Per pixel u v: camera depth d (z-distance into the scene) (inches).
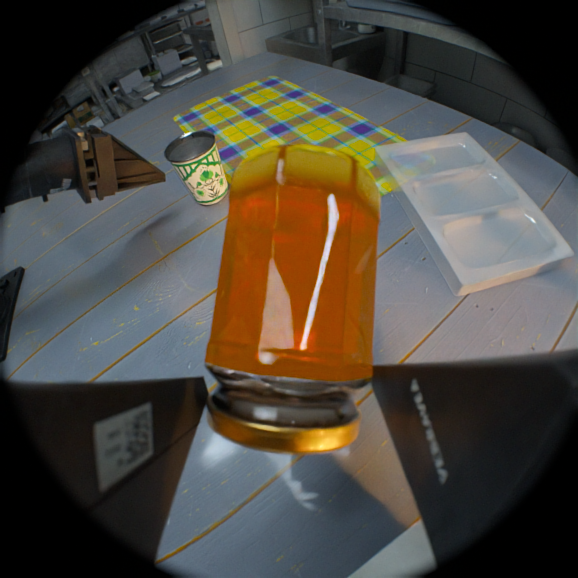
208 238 15.79
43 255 17.42
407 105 21.21
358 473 9.04
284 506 8.77
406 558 4.09
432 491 2.37
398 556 4.17
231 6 35.26
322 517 8.46
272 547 8.11
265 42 41.60
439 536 2.13
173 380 3.37
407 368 3.00
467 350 10.71
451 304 11.83
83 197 10.84
